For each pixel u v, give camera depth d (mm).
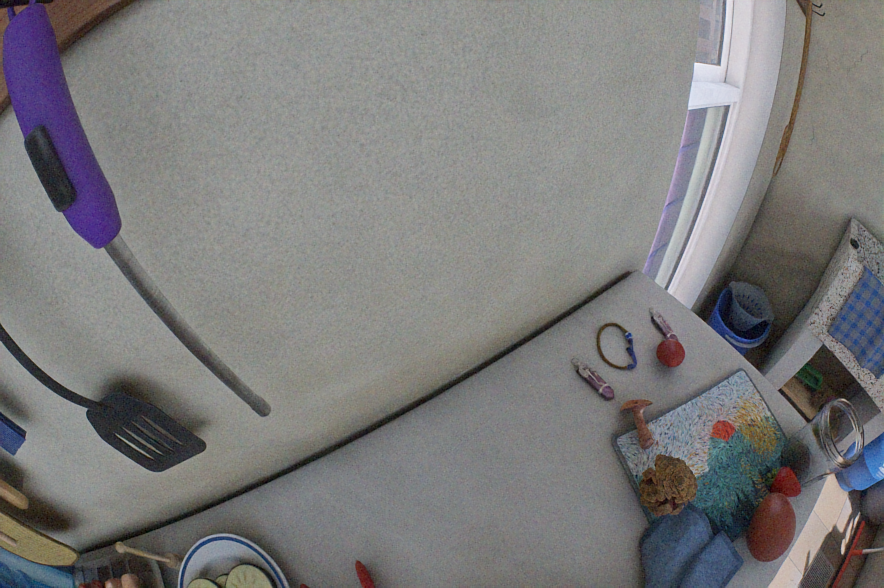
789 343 848
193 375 207
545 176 277
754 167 666
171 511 280
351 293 247
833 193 660
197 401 222
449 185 233
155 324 168
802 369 830
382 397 354
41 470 132
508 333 410
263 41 115
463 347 375
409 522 292
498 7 159
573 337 422
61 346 124
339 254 221
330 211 198
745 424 294
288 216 185
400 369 339
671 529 236
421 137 198
